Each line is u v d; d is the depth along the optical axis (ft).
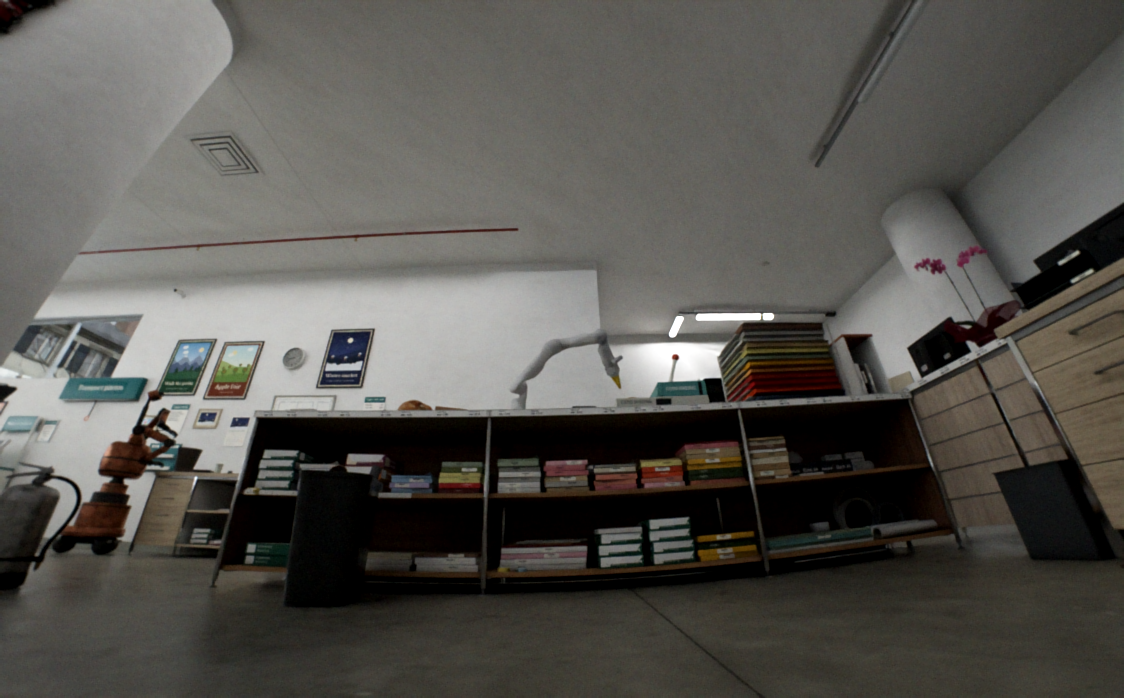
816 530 7.067
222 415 15.617
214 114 11.499
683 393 7.159
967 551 5.446
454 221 17.009
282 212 15.622
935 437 6.577
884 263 20.692
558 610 4.209
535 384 16.954
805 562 7.112
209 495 12.907
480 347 17.658
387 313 18.300
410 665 2.266
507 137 13.458
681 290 22.668
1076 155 11.362
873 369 7.730
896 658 1.846
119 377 15.898
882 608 2.915
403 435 7.737
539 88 11.900
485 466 6.315
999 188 14.102
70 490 13.720
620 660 2.334
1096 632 1.702
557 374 17.204
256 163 13.358
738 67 11.394
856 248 19.502
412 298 18.732
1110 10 9.276
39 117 5.406
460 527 7.553
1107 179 10.581
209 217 15.425
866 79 11.398
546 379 17.079
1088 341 3.181
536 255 19.424
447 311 18.459
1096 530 3.419
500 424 7.169
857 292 23.176
